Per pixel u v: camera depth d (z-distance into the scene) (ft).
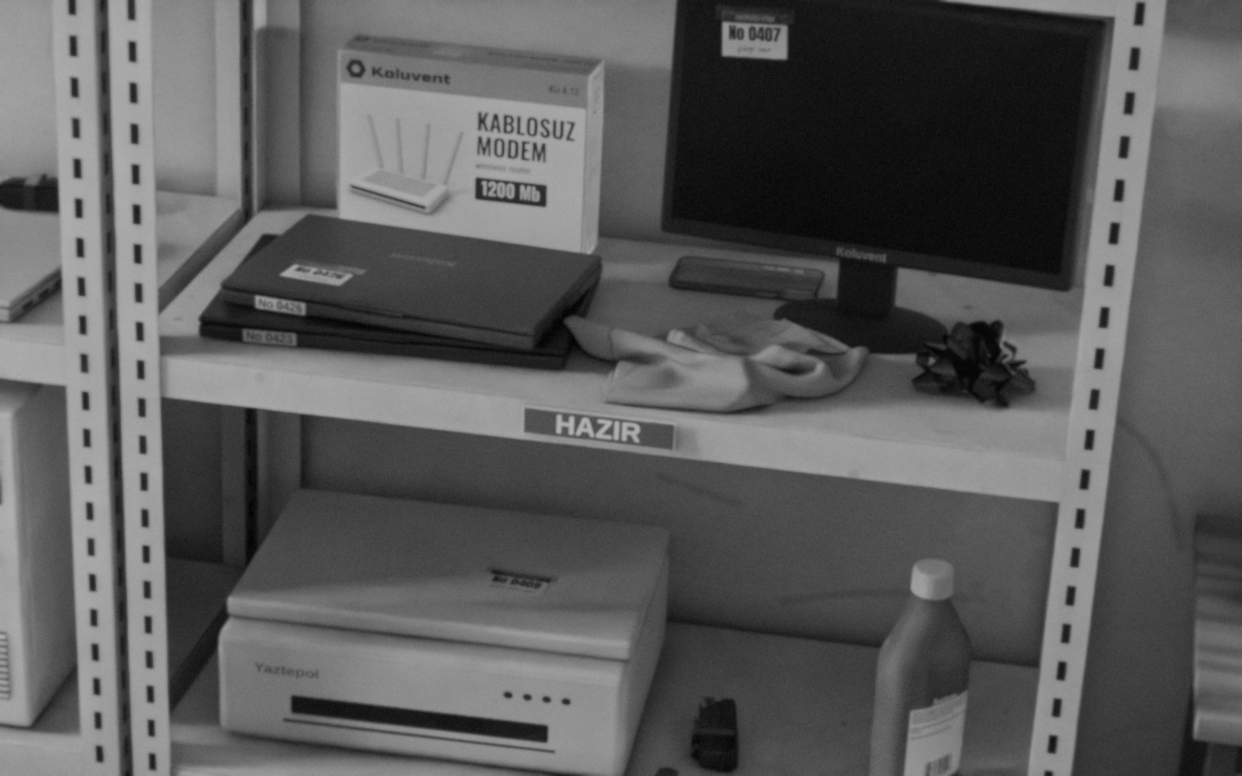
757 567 9.774
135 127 7.938
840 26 8.264
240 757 8.857
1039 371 8.381
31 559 8.763
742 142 8.471
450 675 8.717
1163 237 9.020
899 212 8.383
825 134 8.381
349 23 9.285
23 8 9.494
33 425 8.652
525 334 8.146
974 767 8.988
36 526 8.777
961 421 8.002
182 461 10.063
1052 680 8.050
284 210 9.449
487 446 9.797
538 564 9.169
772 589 9.796
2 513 8.617
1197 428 9.252
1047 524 9.493
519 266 8.598
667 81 9.146
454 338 8.229
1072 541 7.868
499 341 8.162
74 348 8.257
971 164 8.268
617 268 9.055
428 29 9.238
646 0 9.053
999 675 9.572
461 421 8.108
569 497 9.812
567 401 8.026
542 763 8.789
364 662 8.749
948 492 9.520
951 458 7.851
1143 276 9.085
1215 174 8.905
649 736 9.090
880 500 9.581
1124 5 7.248
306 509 9.484
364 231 8.837
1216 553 9.037
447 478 9.878
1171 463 9.319
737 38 8.374
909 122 8.288
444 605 8.871
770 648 9.688
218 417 9.964
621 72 9.165
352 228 8.859
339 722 8.851
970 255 8.354
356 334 8.253
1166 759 9.752
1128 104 7.347
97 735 8.783
